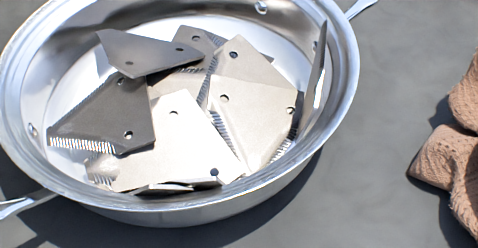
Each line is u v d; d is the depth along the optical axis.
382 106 0.518
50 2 0.527
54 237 0.457
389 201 0.458
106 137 0.476
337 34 0.485
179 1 0.570
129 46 0.524
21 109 0.464
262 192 0.430
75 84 0.544
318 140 0.412
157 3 0.568
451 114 0.507
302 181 0.474
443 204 0.453
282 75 0.520
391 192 0.462
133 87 0.495
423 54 0.554
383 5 0.601
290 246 0.439
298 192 0.468
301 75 0.534
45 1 0.641
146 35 0.578
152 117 0.477
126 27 0.570
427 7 0.595
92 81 0.553
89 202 0.391
